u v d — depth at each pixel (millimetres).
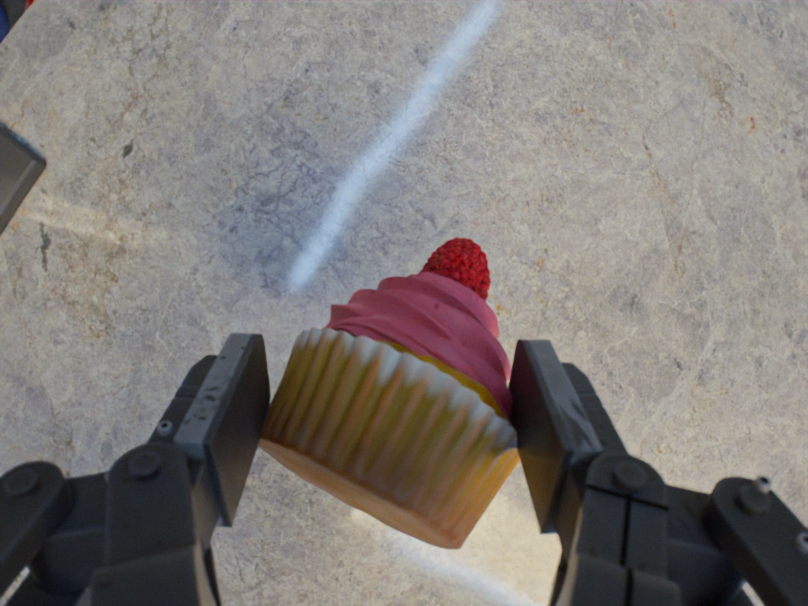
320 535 241
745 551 60
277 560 239
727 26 271
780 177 274
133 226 232
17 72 224
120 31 231
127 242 231
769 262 272
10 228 224
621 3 262
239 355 101
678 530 68
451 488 98
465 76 251
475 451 101
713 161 268
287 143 240
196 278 235
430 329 113
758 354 271
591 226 258
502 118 253
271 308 239
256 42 239
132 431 231
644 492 69
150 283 233
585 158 258
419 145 248
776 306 272
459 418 99
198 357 235
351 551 243
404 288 130
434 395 99
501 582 252
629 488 69
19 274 225
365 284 244
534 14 256
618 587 51
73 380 228
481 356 118
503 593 252
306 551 240
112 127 230
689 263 265
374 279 245
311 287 241
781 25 276
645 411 261
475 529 250
